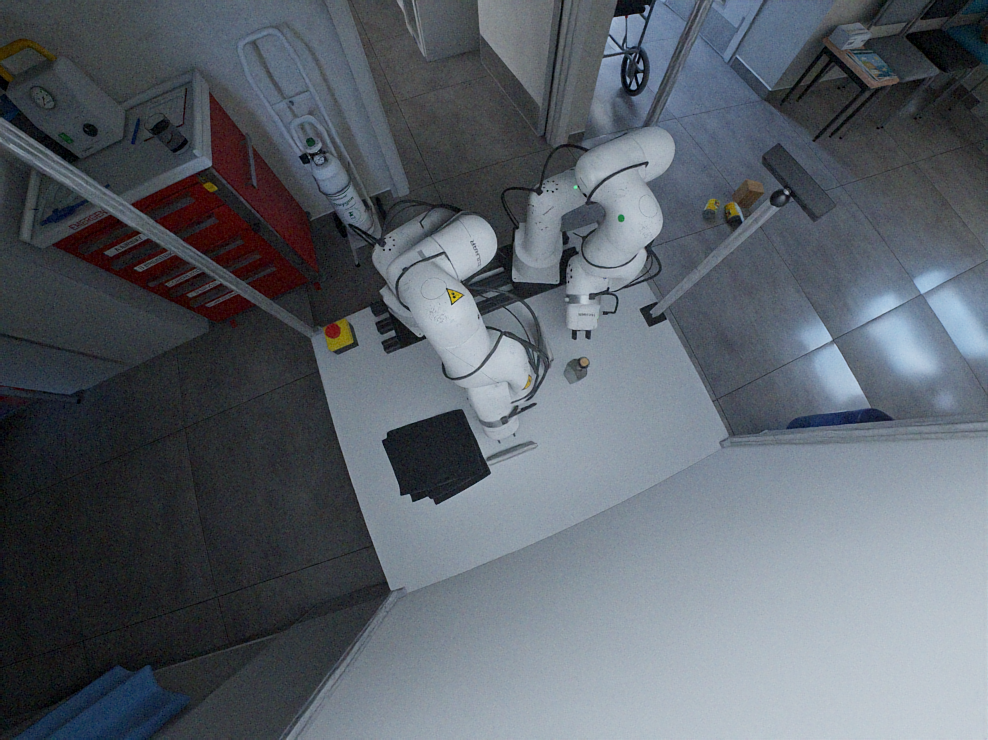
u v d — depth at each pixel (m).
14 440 1.561
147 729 0.673
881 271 1.667
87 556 1.396
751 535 0.364
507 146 1.929
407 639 0.479
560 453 0.779
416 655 0.420
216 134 0.933
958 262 1.674
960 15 1.706
